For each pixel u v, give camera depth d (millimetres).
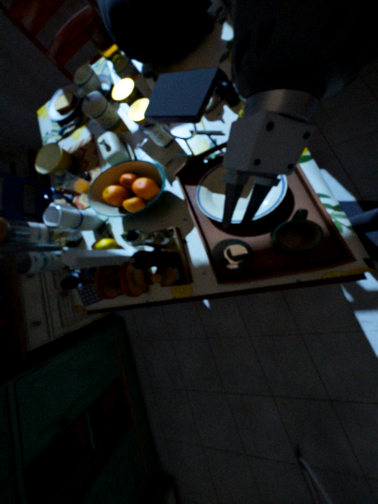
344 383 863
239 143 138
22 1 591
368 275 859
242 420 1021
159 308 1282
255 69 100
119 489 945
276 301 1001
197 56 432
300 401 924
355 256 289
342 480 839
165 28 378
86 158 553
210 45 421
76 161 570
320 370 902
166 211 433
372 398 821
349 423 845
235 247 356
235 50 103
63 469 852
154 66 482
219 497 1036
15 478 664
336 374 877
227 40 405
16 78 1022
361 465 818
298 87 102
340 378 870
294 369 944
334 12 75
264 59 93
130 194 435
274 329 994
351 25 77
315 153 983
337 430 860
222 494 1031
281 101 108
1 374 821
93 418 1135
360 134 913
